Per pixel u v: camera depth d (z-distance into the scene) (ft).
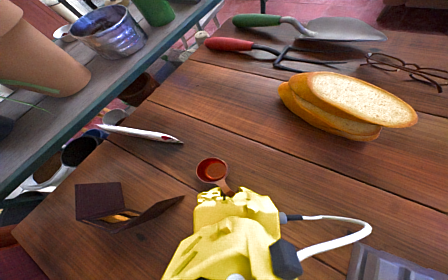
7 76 0.784
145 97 1.423
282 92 0.777
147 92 1.396
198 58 1.131
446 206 0.557
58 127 0.937
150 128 0.942
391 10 4.162
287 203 0.649
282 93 0.776
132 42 1.062
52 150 0.902
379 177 0.629
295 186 0.670
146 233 0.698
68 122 0.940
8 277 0.717
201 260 0.247
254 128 0.819
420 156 0.635
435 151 0.633
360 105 0.570
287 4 5.073
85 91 1.036
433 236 0.531
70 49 1.316
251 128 0.822
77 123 0.931
